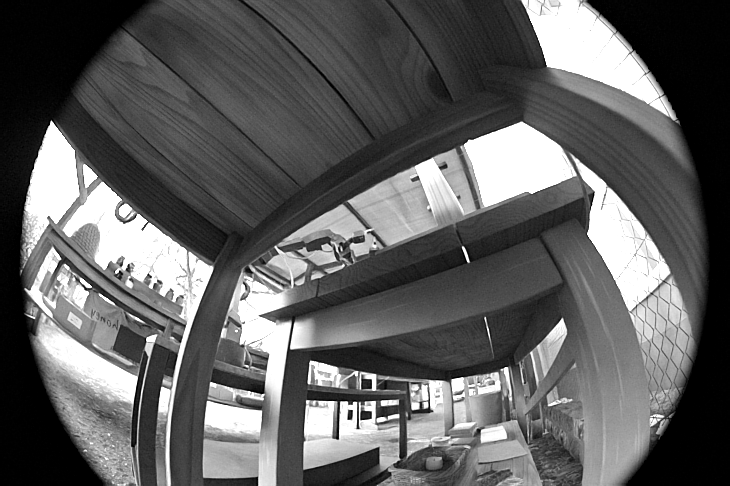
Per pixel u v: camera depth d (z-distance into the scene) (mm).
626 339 74
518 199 204
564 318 169
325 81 165
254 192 287
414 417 3306
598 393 76
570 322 152
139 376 303
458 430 810
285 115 195
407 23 105
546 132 102
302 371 362
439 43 120
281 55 132
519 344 761
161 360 196
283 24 99
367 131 220
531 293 179
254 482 243
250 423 1585
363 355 608
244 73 140
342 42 127
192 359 207
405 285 291
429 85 165
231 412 1848
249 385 329
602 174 61
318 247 790
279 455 227
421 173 383
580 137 66
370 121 207
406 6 86
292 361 353
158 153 193
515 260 209
